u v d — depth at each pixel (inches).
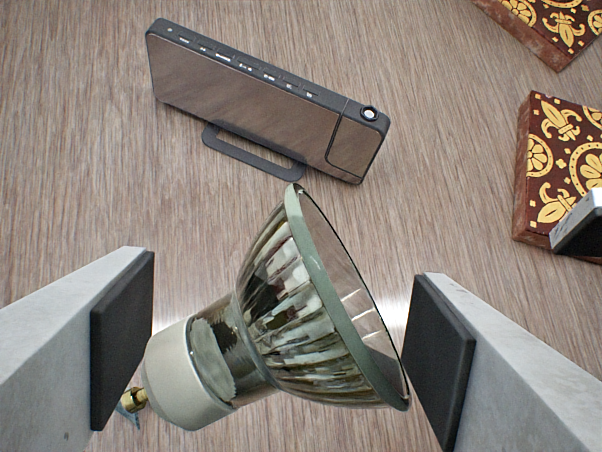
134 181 15.89
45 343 2.38
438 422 3.43
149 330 4.22
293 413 13.93
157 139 16.60
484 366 2.99
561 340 16.09
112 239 15.04
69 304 2.85
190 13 18.94
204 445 13.25
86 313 2.90
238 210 16.07
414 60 19.81
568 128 18.36
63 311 2.75
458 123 18.91
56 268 14.44
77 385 2.85
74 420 2.85
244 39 18.85
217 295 14.88
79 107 16.61
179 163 16.39
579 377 2.62
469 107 19.31
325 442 13.76
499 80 20.13
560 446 2.17
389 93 18.94
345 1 20.48
